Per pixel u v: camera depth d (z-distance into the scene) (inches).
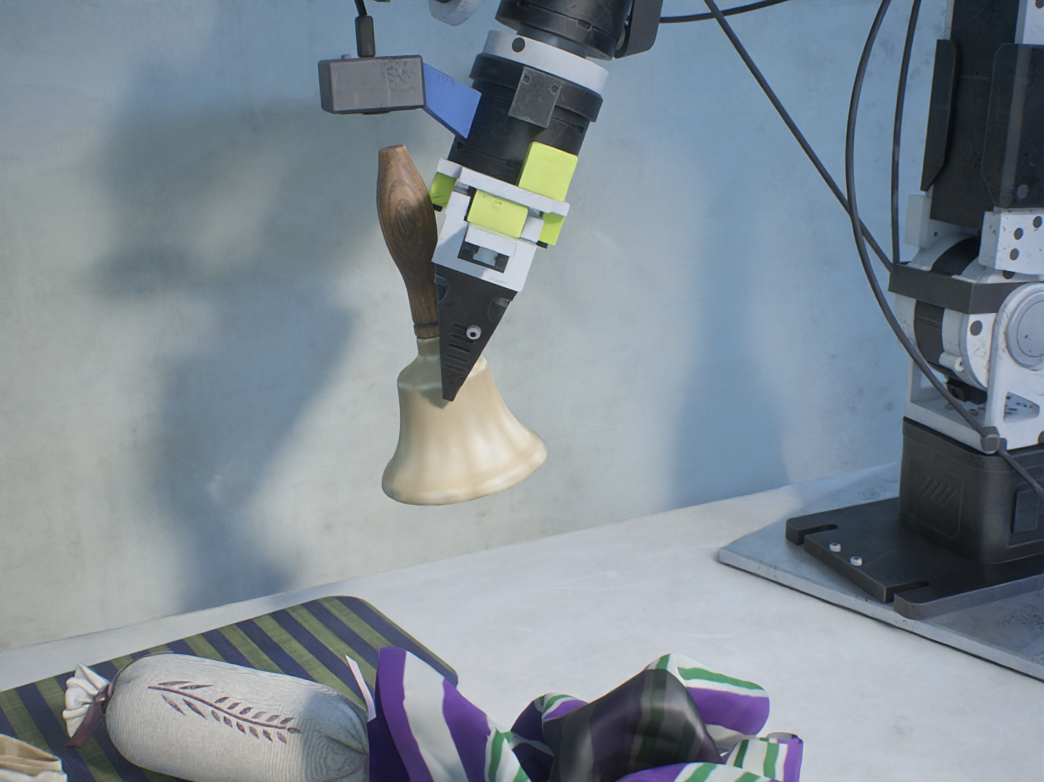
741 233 37.99
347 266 33.03
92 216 30.00
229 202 31.30
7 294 29.64
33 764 14.42
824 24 37.31
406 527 35.77
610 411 37.65
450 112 22.56
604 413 37.58
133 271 30.74
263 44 30.64
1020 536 28.67
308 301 32.83
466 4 21.51
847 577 28.88
